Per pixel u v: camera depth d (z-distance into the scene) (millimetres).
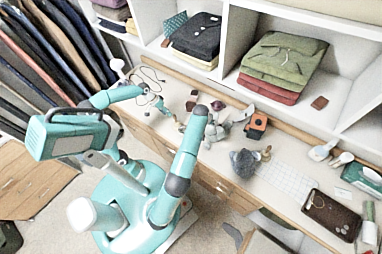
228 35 679
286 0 493
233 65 891
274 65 682
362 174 1030
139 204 1049
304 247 1495
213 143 1279
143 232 973
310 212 1006
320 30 744
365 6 413
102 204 895
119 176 722
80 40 1305
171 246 1725
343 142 1075
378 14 410
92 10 1192
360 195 1037
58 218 1935
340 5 437
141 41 1021
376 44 672
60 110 412
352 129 677
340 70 806
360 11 424
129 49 1835
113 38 1796
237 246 1673
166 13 1049
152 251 941
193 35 872
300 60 686
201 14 953
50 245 1809
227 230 1748
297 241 1590
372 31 419
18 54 1282
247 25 784
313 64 664
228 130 1251
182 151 633
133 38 1099
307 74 637
